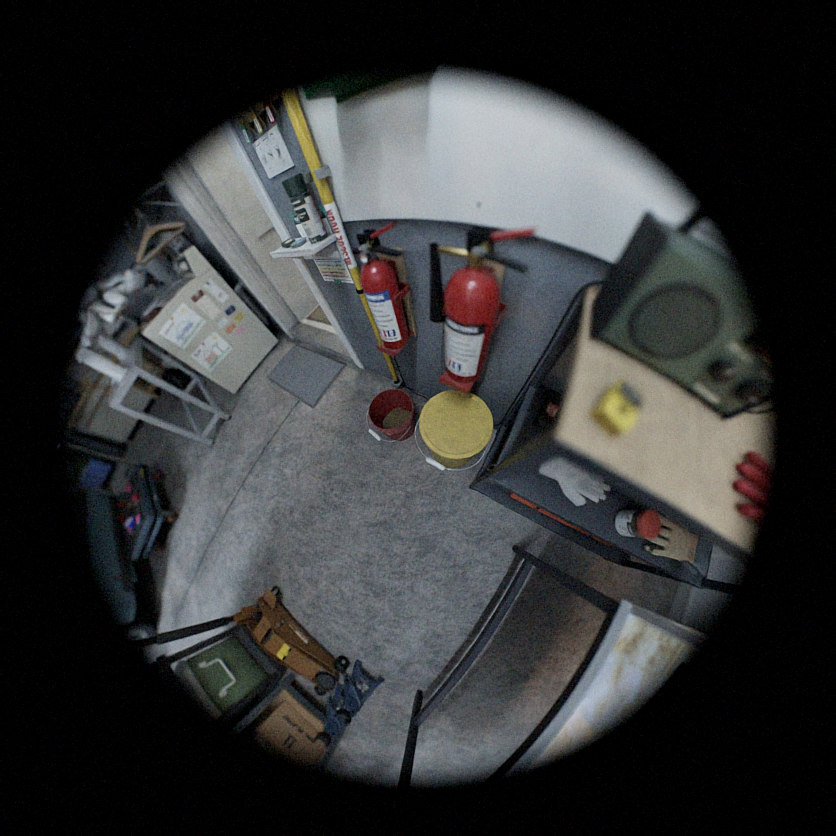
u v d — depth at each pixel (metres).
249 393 1.532
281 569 0.957
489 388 0.830
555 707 0.185
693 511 0.134
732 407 0.137
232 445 1.345
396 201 0.332
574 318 0.358
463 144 0.188
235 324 1.269
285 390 1.464
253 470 1.232
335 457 1.190
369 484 1.102
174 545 1.062
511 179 0.210
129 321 1.239
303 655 0.663
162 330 0.817
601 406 0.180
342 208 0.391
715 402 0.155
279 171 0.326
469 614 0.784
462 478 1.052
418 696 0.597
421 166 0.246
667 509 0.157
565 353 0.474
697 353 0.141
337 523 1.037
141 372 0.726
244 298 1.272
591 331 0.235
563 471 0.496
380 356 1.132
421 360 0.938
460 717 0.549
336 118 0.185
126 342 1.284
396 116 0.171
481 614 0.776
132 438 1.717
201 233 0.754
